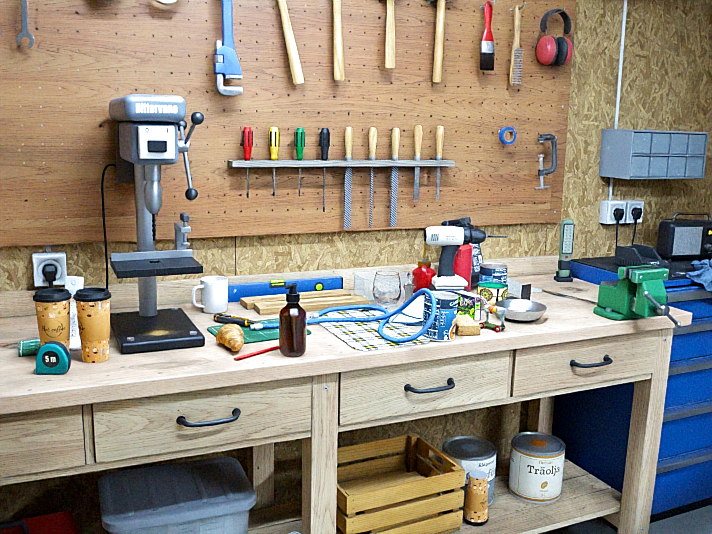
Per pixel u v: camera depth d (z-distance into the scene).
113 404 1.534
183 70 2.027
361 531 2.038
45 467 1.498
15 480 1.487
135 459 1.586
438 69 2.310
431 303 1.788
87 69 1.923
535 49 2.485
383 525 2.069
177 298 2.152
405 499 2.087
